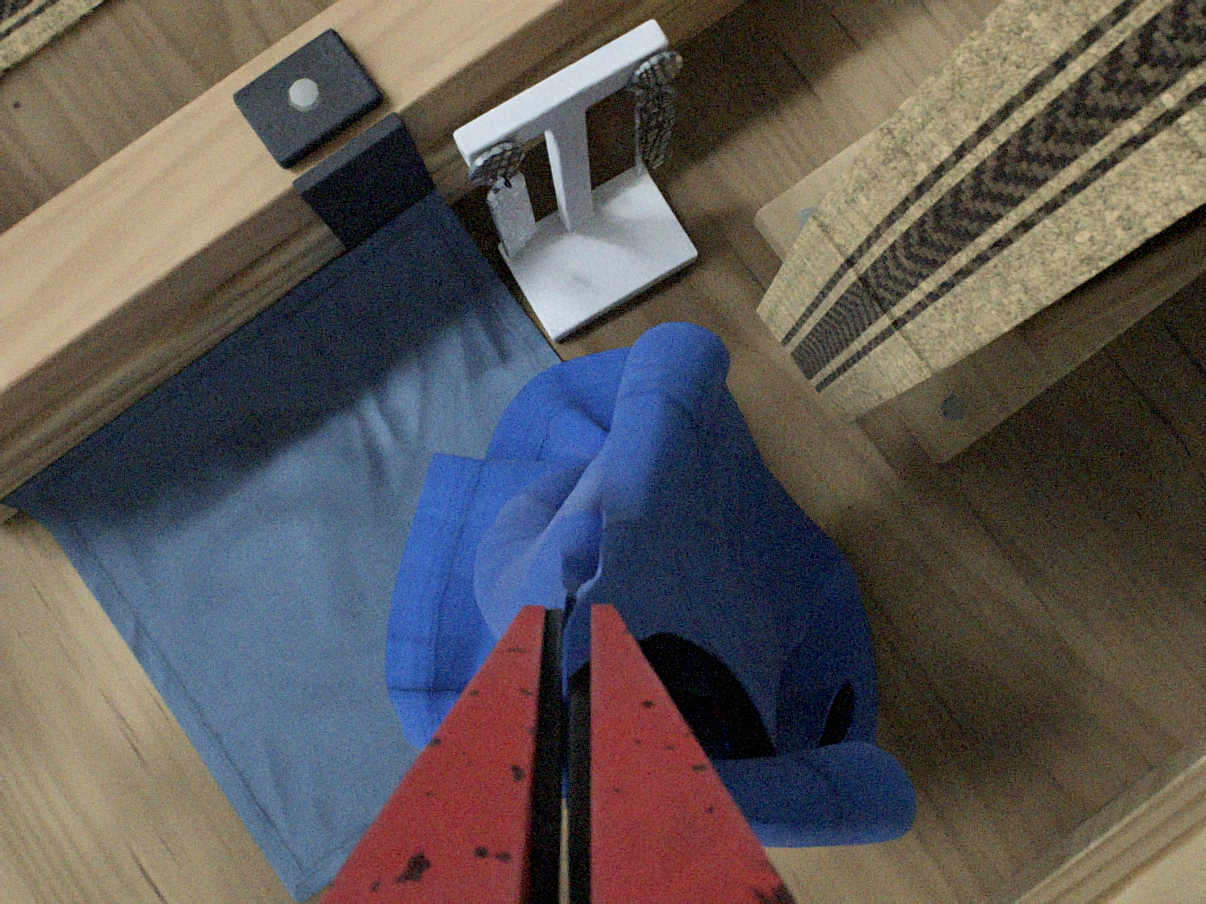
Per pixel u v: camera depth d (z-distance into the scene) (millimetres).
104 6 395
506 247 338
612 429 156
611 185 375
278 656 368
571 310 371
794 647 345
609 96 387
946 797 360
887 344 246
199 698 367
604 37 339
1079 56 167
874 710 352
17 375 301
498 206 303
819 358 303
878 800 160
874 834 162
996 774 361
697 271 380
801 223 366
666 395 159
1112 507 369
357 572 370
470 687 89
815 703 258
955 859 358
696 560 225
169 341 332
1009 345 361
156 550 372
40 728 368
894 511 370
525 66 331
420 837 71
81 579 373
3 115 391
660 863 68
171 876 362
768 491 310
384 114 307
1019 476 371
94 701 368
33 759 367
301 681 367
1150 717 362
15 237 305
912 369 242
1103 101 167
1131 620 365
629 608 116
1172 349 374
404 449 374
